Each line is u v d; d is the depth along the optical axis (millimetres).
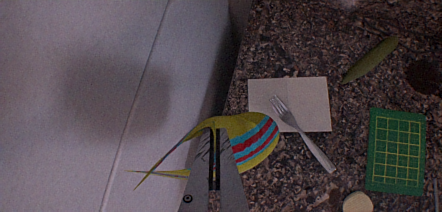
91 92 194
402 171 463
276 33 575
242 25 804
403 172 462
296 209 480
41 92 146
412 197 450
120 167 267
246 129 181
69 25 156
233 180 95
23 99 134
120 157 263
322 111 518
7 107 124
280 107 525
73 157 188
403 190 454
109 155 240
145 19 249
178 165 497
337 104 517
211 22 496
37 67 139
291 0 586
